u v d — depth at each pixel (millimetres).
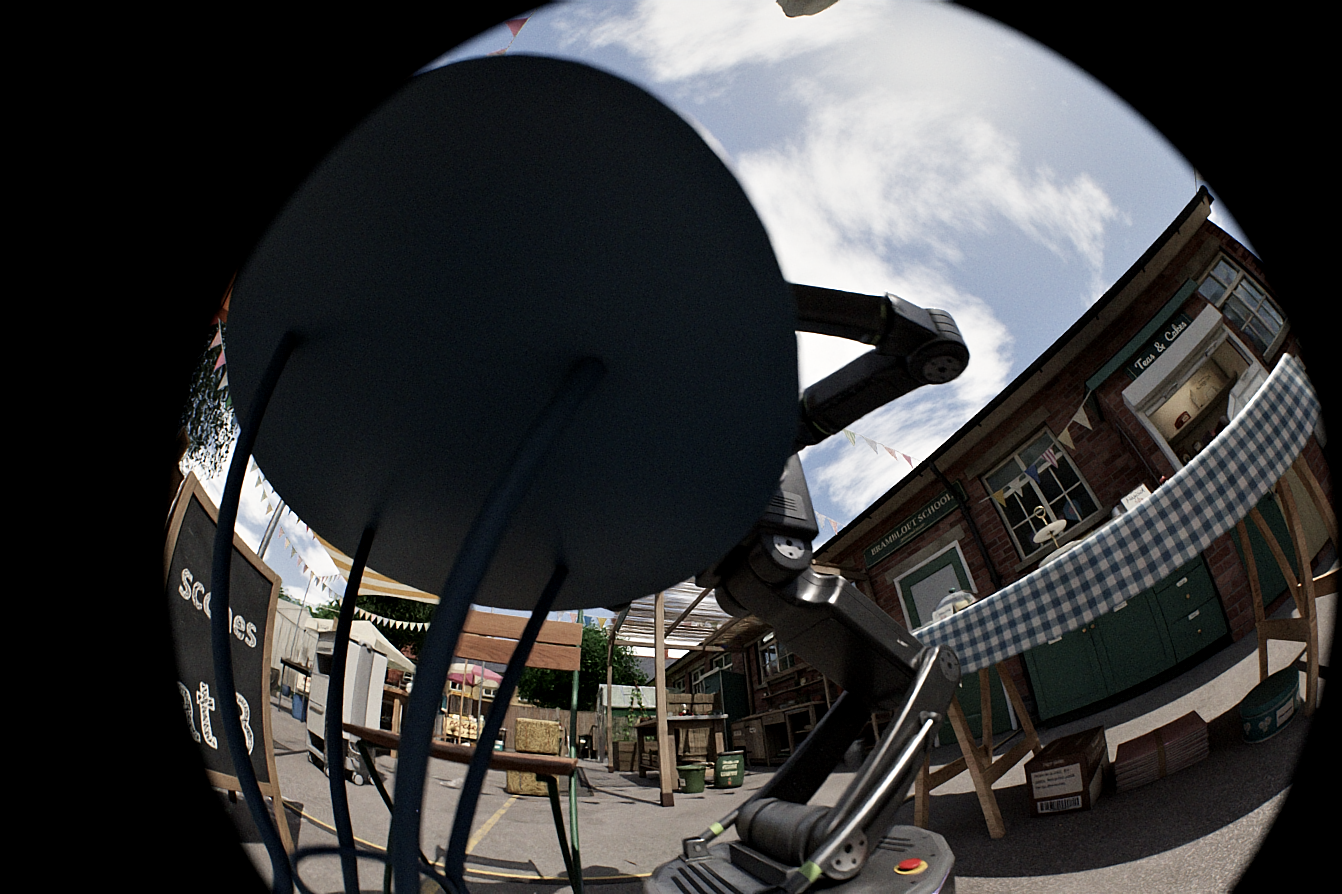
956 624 915
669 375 201
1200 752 271
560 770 390
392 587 3722
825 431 550
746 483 302
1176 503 378
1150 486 1596
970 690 2974
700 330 177
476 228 88
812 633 694
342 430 147
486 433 207
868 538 4693
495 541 136
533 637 311
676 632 6057
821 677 4788
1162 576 400
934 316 348
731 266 144
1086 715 1578
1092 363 1999
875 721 3521
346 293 69
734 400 225
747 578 666
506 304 134
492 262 109
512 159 63
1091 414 2092
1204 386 866
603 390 202
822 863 312
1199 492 316
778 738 5072
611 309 155
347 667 997
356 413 144
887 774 425
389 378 137
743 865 445
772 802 533
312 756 657
